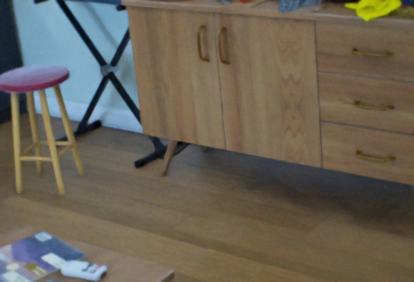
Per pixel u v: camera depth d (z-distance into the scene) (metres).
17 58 4.644
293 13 3.060
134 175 3.859
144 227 3.388
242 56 3.272
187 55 3.431
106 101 4.429
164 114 3.614
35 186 3.852
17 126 3.706
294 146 3.273
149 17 3.480
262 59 3.222
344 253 3.058
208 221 3.383
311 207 3.408
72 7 4.341
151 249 3.219
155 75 3.569
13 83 3.601
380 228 3.199
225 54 3.317
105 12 4.219
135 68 3.622
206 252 3.159
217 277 2.991
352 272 2.937
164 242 3.260
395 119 2.979
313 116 3.175
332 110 3.117
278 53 3.171
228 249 3.164
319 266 2.994
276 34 3.148
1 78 3.684
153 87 3.599
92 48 4.070
